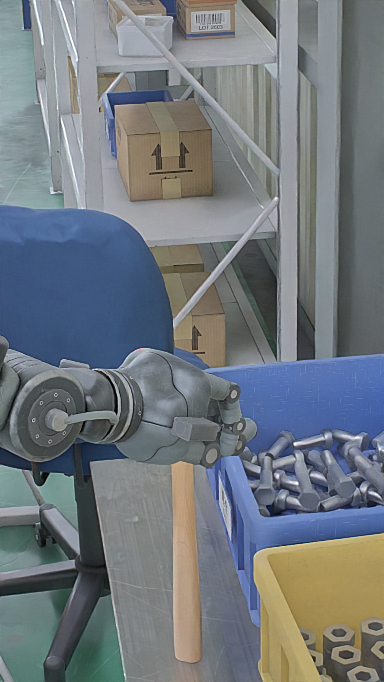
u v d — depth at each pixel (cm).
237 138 546.9
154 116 388.6
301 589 157.9
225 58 339.5
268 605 149.6
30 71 746.5
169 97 430.0
